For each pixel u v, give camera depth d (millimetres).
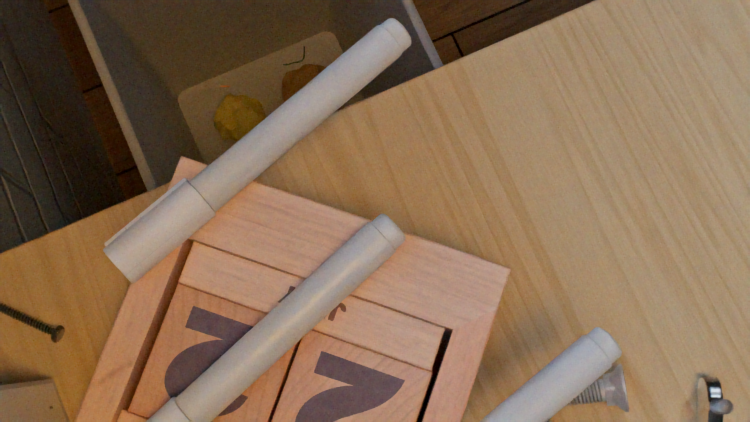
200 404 363
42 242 457
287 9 1220
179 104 1299
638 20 475
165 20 1125
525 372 445
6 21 1026
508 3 1327
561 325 448
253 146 379
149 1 1073
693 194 459
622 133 465
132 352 380
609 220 457
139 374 390
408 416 374
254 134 381
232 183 378
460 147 464
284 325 366
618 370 430
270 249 386
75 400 444
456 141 465
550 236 456
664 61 472
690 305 450
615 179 461
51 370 446
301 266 384
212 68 1279
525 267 454
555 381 362
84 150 1140
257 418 377
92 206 1043
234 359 365
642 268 453
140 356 383
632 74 470
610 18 476
